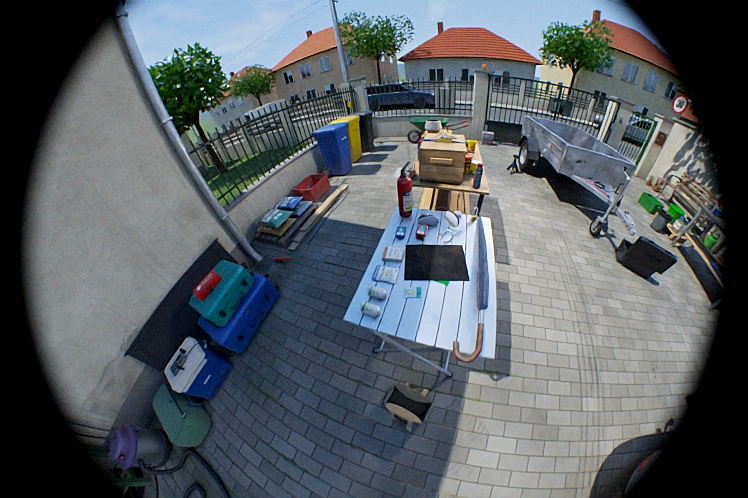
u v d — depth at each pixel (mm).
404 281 828
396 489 639
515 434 714
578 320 1052
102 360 580
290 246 2167
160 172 976
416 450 788
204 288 1149
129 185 776
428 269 847
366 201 2613
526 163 2516
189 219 1297
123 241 796
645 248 896
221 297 1178
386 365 1188
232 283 1267
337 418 975
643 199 1652
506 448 674
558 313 1146
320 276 1818
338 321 1471
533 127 2433
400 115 4266
